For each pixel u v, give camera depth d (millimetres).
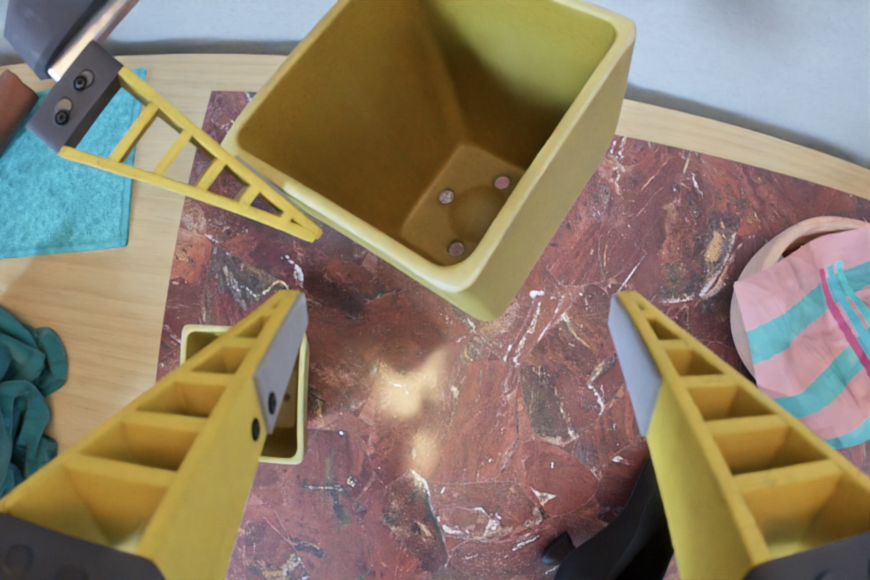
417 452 448
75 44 113
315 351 458
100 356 446
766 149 525
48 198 465
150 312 457
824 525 58
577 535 441
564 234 489
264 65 506
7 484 364
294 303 107
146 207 474
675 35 451
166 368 447
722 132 524
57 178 470
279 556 424
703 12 409
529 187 127
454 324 469
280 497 434
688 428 69
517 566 434
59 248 457
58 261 459
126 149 121
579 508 446
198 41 536
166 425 71
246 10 484
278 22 504
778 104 517
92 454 66
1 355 383
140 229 470
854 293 437
